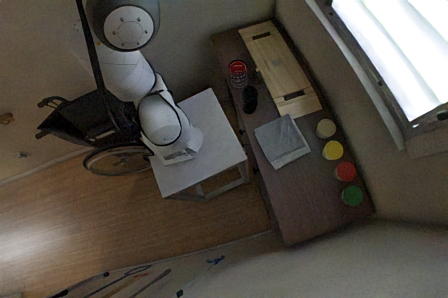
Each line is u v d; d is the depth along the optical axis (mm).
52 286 1604
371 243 536
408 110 491
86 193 1809
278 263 683
